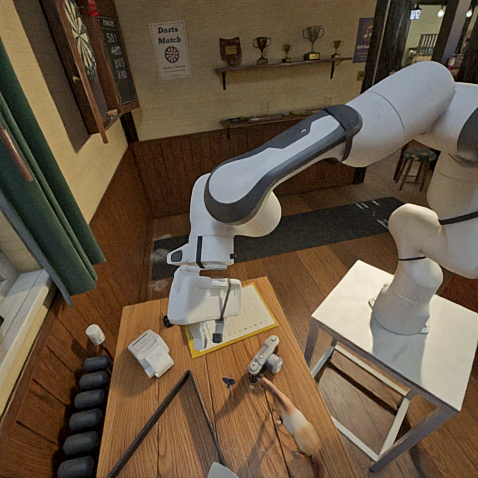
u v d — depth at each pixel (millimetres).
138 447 615
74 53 945
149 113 2330
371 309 847
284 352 789
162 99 2287
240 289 524
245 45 2177
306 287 1938
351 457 1100
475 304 1208
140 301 1796
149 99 2264
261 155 350
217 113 2460
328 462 563
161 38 2021
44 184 676
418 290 667
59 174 757
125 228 1801
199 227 451
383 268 2030
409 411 1221
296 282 1988
